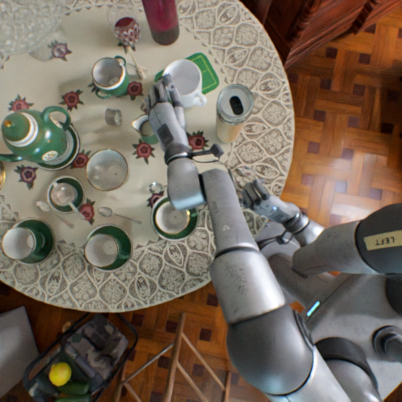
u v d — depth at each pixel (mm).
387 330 508
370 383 428
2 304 1346
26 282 603
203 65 624
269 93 619
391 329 507
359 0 1187
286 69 1394
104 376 970
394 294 501
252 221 600
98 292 594
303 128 1371
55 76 633
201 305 1324
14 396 1315
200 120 618
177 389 1299
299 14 1056
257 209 510
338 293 534
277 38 1210
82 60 635
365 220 270
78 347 983
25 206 614
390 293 509
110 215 601
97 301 593
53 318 1336
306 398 211
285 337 204
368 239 252
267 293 232
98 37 637
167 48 632
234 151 612
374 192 1341
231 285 241
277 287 246
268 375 197
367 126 1364
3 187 618
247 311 225
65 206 604
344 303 520
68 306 596
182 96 542
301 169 1357
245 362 208
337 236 309
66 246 605
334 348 484
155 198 608
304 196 1349
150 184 611
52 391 925
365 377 435
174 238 585
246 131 615
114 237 559
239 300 232
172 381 890
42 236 603
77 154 608
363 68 1385
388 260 235
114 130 621
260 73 623
